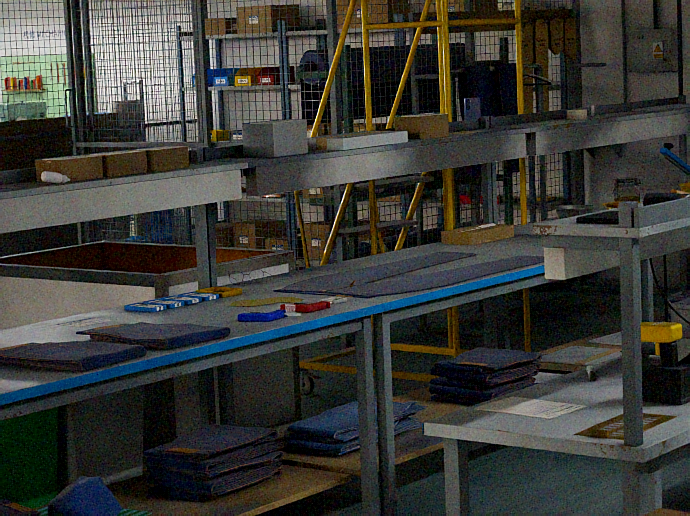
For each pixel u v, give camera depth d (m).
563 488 6.450
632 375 3.611
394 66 10.296
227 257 7.049
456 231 7.279
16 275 6.746
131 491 5.774
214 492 5.584
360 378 5.751
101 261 7.476
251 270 6.663
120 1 13.932
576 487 6.457
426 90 10.892
